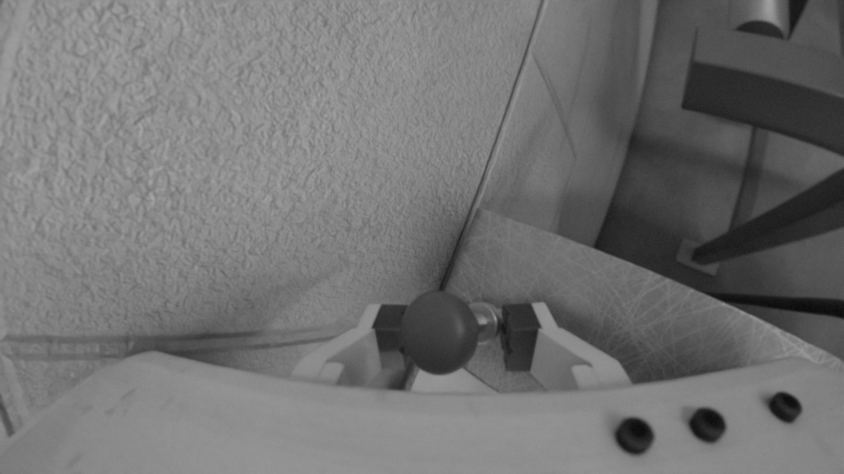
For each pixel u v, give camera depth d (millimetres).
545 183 253
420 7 91
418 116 114
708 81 107
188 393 50
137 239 60
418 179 129
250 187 78
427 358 73
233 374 57
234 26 56
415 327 77
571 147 279
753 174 334
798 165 379
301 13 66
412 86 105
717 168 539
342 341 79
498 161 174
